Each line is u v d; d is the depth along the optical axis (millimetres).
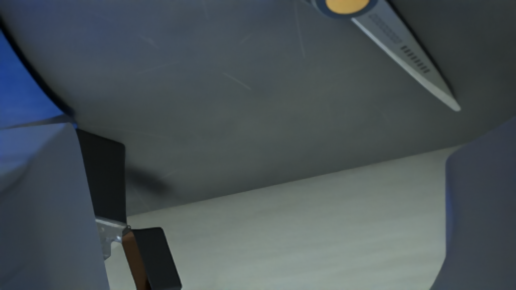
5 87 383
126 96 413
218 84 409
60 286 110
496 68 410
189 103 420
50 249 107
